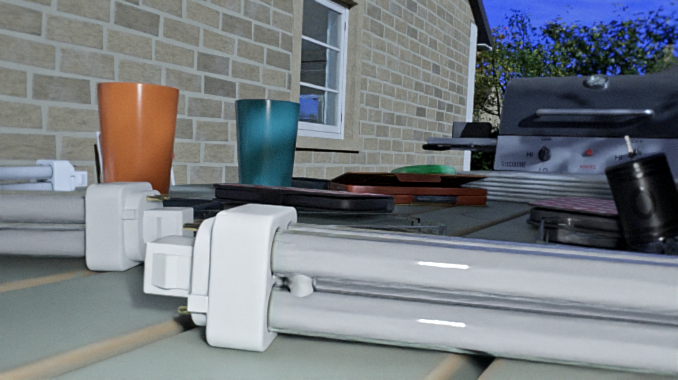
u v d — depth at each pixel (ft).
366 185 1.999
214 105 11.899
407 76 20.607
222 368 0.443
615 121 6.439
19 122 8.330
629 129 6.368
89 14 9.217
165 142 1.780
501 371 0.461
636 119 6.344
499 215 1.786
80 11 9.072
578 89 6.780
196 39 11.331
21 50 8.291
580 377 0.455
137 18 10.041
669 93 6.297
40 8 8.503
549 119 6.768
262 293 0.467
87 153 9.341
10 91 8.189
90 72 9.295
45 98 8.652
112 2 9.586
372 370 0.452
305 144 14.719
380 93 18.750
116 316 0.567
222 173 12.258
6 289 0.680
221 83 12.047
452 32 24.518
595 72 78.245
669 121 6.195
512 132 6.959
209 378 0.423
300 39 14.462
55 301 0.612
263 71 13.262
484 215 1.766
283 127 2.100
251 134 2.088
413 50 20.926
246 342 0.472
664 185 1.123
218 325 0.473
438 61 23.263
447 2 23.754
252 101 2.071
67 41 8.905
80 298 0.628
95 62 9.363
